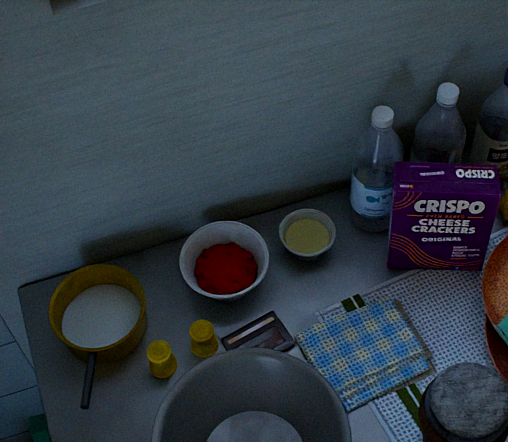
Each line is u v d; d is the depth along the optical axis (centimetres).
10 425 190.2
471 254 142.1
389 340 138.8
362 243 151.4
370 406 134.4
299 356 139.9
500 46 141.9
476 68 144.5
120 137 128.8
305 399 130.1
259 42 122.9
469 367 118.2
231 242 149.5
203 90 126.9
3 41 107.4
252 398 133.8
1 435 192.6
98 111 123.0
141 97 123.7
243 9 116.9
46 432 178.5
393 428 132.2
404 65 137.6
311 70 131.3
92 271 143.0
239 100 131.2
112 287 146.2
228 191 148.6
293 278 148.1
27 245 141.6
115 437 133.4
